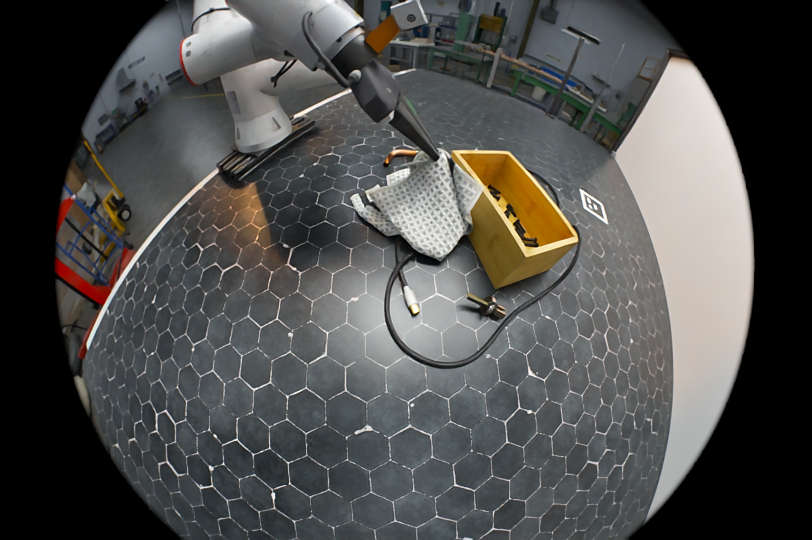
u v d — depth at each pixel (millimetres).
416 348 261
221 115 2624
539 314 297
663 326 297
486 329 281
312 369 235
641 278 364
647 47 2455
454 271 323
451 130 562
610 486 141
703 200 232
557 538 110
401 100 222
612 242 411
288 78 311
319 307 276
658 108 406
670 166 378
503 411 225
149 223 1340
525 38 5319
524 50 6021
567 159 601
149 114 4114
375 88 164
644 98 475
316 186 391
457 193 286
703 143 200
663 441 156
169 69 4915
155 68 4039
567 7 3445
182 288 256
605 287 337
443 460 193
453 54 2326
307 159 436
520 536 125
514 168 357
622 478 143
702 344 176
